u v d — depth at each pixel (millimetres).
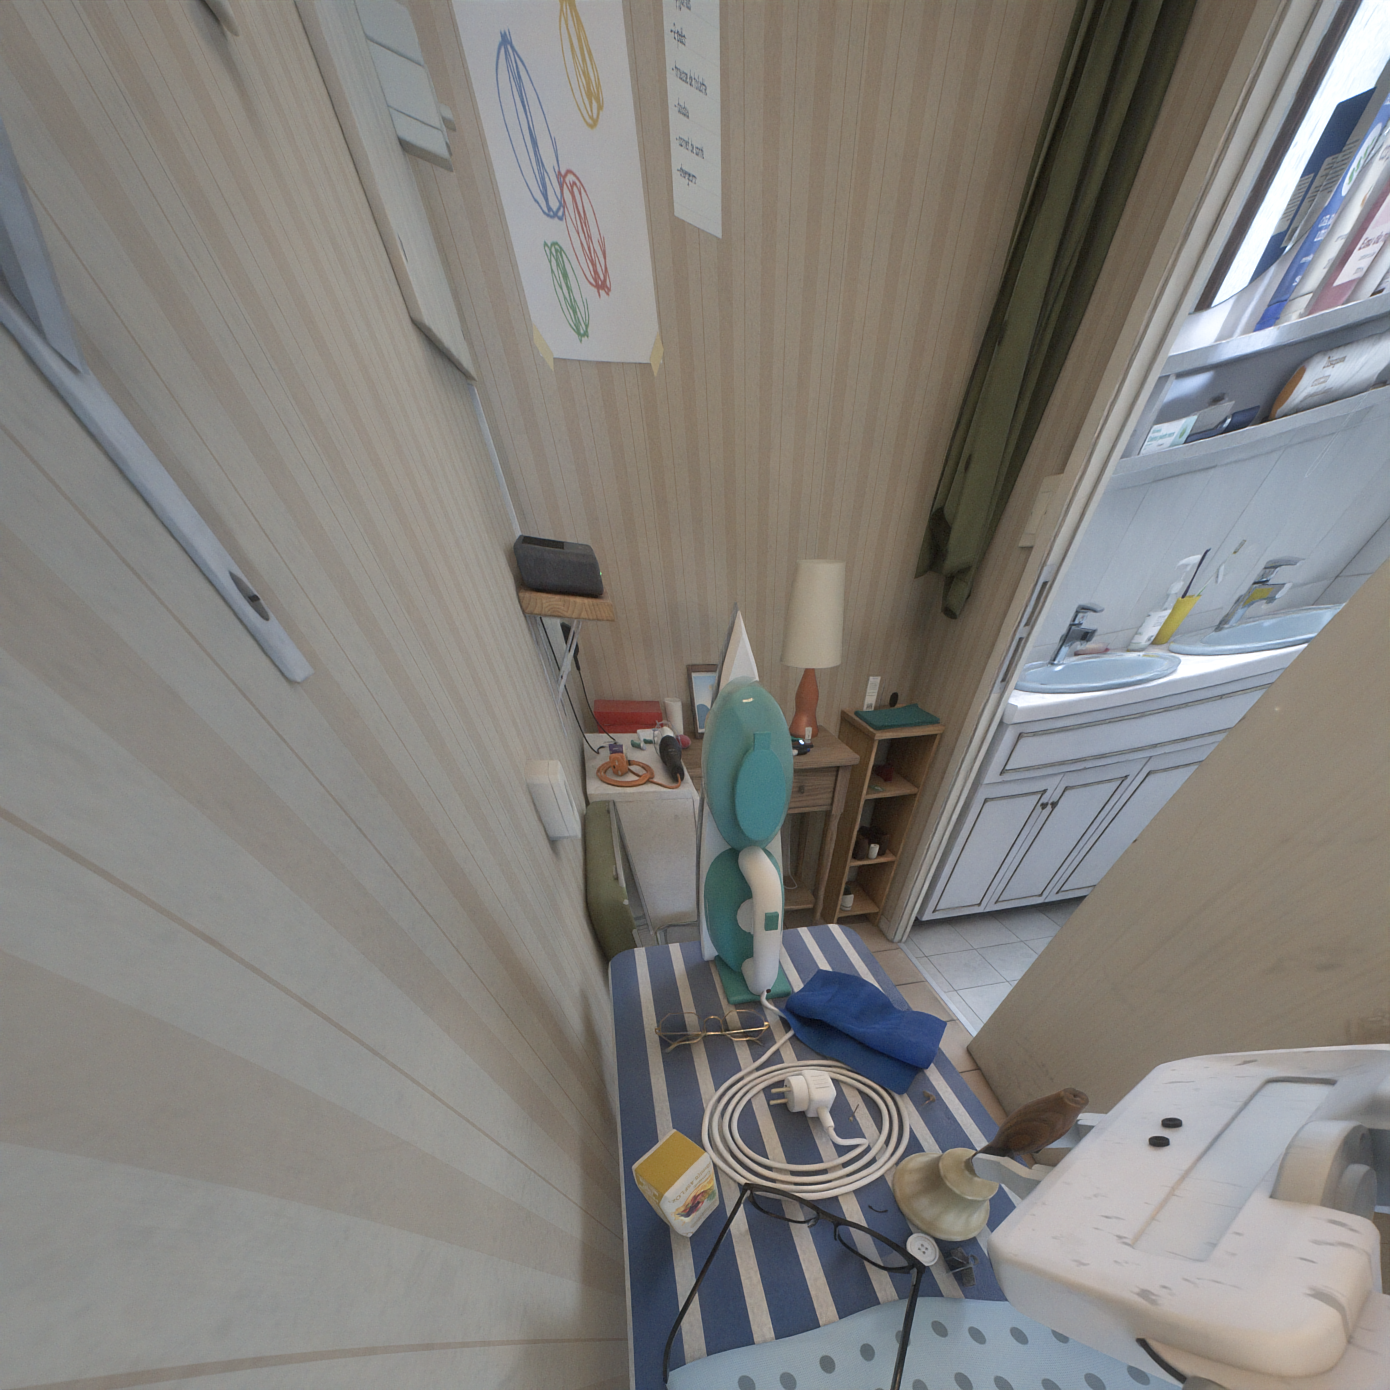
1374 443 1636
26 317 133
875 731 1453
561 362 1100
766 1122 364
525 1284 222
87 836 101
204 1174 100
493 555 617
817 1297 278
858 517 1332
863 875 2167
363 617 231
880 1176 334
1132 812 1838
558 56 974
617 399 1135
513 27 960
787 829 1956
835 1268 290
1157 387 1315
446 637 338
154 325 176
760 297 1113
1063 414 1117
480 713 366
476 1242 187
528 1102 273
